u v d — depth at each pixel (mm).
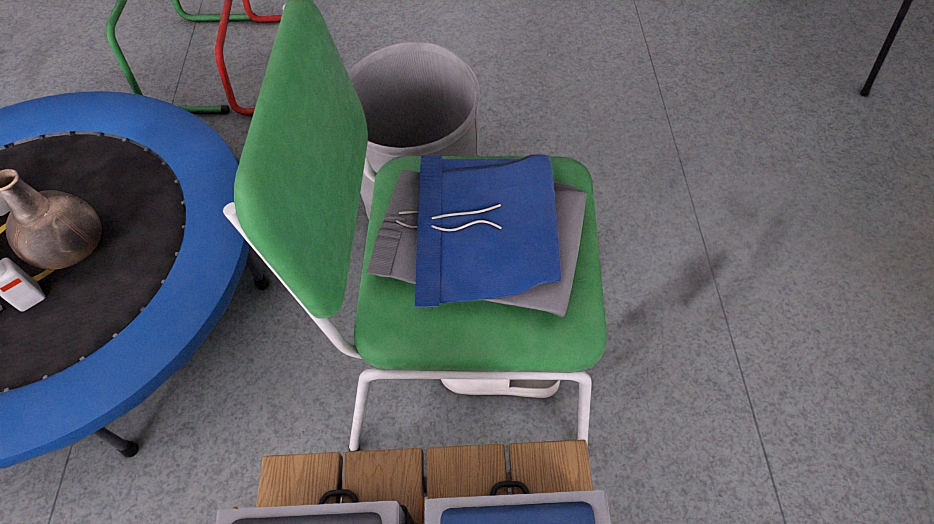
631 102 1925
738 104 1908
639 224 1684
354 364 1493
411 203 1108
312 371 1487
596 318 1036
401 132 1677
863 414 1396
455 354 1010
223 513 720
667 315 1539
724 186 1744
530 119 1900
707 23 2110
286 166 790
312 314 898
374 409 1433
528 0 2202
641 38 2080
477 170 1127
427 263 1026
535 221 1060
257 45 2116
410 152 1294
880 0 2148
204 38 2142
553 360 1003
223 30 1806
